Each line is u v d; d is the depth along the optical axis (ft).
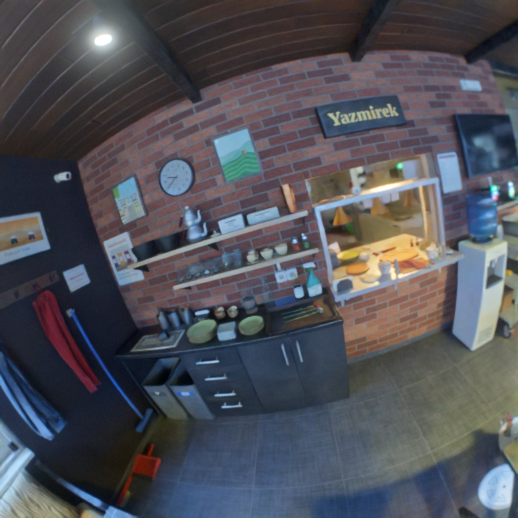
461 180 4.121
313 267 5.290
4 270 2.673
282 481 3.135
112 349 5.139
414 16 1.987
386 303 5.329
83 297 4.705
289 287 5.507
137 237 5.601
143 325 6.413
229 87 4.300
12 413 1.876
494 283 3.340
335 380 4.349
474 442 1.951
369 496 2.190
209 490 3.176
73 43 1.542
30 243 3.395
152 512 2.563
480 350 3.787
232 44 2.988
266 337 4.135
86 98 2.887
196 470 3.753
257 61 3.753
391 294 5.244
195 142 4.773
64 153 4.304
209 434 4.865
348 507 2.141
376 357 5.739
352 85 3.947
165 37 2.305
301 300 5.163
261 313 5.173
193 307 5.972
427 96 3.654
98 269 5.493
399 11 1.960
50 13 0.868
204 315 5.478
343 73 3.885
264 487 3.081
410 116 3.929
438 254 4.482
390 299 5.292
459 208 4.335
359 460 3.035
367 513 1.876
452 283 4.926
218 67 3.659
